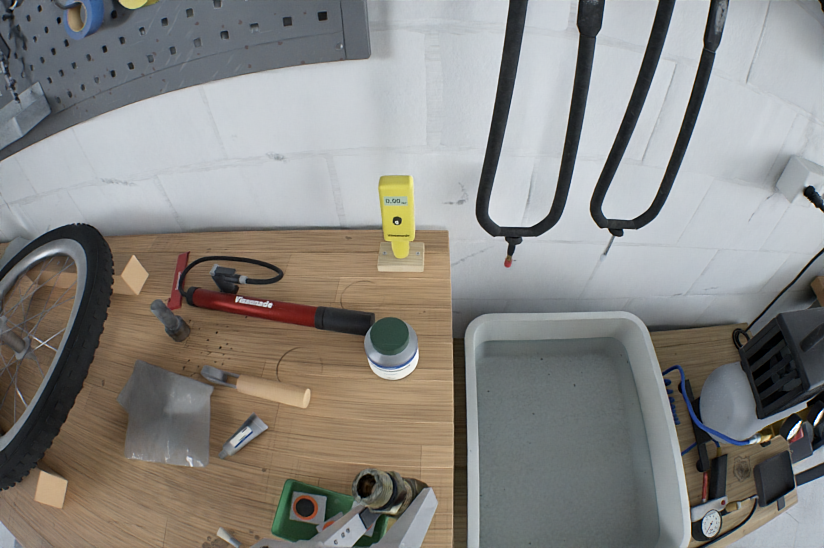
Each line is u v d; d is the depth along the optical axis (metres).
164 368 0.363
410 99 0.378
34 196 0.476
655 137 0.376
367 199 0.494
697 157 0.385
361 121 0.401
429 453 0.306
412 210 0.393
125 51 0.282
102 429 0.298
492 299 0.665
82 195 0.482
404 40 0.324
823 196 0.327
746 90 0.288
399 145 0.426
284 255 0.485
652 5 0.251
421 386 0.354
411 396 0.347
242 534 0.245
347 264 0.469
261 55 0.313
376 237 0.502
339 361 0.375
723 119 0.331
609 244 0.426
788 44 0.213
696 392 0.600
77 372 0.272
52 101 0.307
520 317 0.601
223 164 0.447
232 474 0.286
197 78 0.326
